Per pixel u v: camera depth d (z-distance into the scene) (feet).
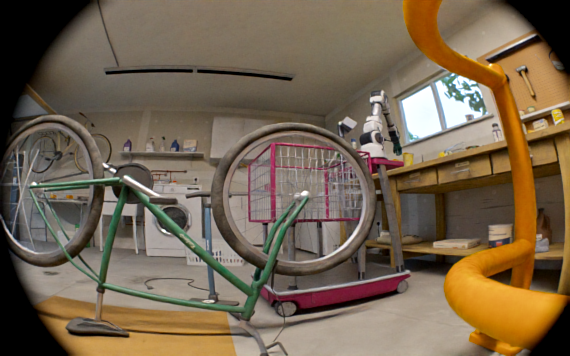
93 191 2.335
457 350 1.875
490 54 4.824
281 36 7.389
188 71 8.852
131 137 11.262
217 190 2.875
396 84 9.024
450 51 1.763
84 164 10.167
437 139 7.353
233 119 12.134
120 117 11.120
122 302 3.414
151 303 3.668
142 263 7.283
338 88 11.400
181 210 9.391
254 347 2.491
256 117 13.652
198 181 12.180
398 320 3.106
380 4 5.507
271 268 2.832
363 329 2.947
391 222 4.508
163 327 2.736
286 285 3.986
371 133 5.003
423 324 2.804
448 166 4.802
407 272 4.423
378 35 7.143
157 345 2.173
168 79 9.492
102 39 5.617
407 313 3.328
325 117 14.967
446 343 2.108
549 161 2.630
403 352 2.131
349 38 7.465
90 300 3.092
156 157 11.629
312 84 11.026
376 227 10.320
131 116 11.348
